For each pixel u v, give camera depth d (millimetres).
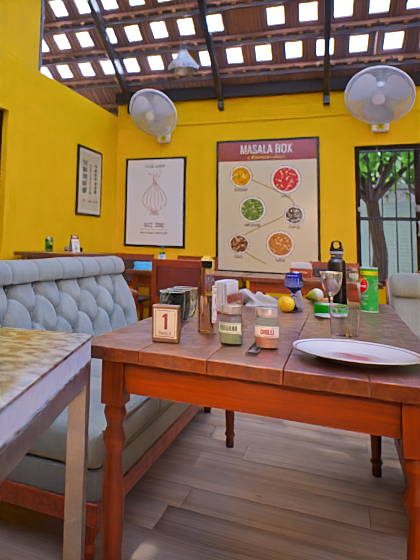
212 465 2414
